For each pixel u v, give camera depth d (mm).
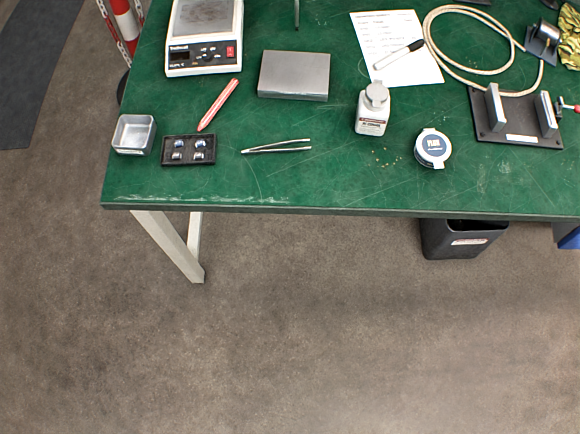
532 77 926
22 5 2090
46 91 1835
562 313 1499
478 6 999
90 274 1556
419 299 1528
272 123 877
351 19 970
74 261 1572
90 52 1902
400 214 833
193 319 1507
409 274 1557
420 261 1572
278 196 827
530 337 1474
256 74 917
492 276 1551
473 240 1377
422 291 1537
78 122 1771
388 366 1454
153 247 1591
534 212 816
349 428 1388
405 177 839
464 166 847
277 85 879
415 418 1394
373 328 1497
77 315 1506
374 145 861
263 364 1459
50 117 1785
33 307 1511
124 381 1433
